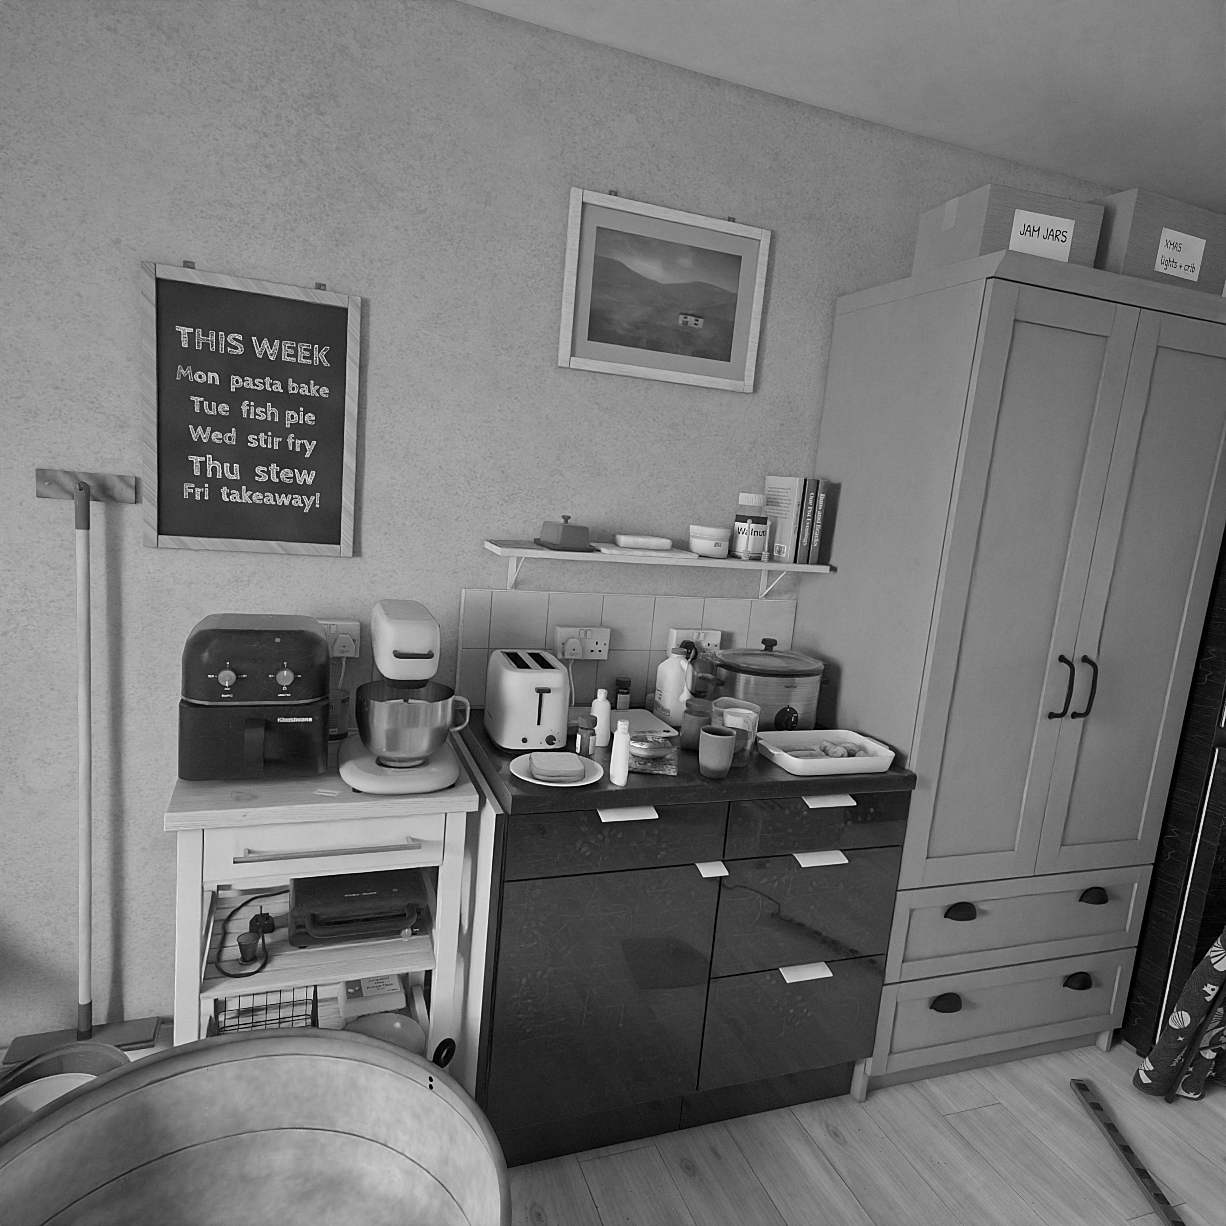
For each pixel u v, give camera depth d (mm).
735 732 1853
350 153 1866
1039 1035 2346
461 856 1740
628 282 2129
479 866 1768
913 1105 2193
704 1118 2051
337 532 1994
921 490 2012
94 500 1806
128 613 1880
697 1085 1952
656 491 2271
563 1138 1915
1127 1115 2242
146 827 1977
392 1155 1545
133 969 2027
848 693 2252
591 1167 1903
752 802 1856
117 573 1858
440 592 2115
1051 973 2317
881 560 2140
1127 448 2056
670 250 2152
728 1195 1864
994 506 1957
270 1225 1450
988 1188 1956
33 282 1713
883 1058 2151
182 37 1725
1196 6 1694
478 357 2042
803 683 2145
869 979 2077
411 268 1952
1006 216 1966
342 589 2031
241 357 1857
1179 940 2364
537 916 1719
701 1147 1988
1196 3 1684
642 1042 1870
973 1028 2260
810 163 2252
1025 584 2035
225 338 1839
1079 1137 2145
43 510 1789
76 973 1984
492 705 1947
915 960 2134
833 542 2331
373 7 1832
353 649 2001
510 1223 1194
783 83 2122
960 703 2034
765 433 2355
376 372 1967
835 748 2025
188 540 1876
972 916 2134
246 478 1904
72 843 1928
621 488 2234
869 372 2206
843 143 2275
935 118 2244
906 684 2043
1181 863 2361
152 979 2046
